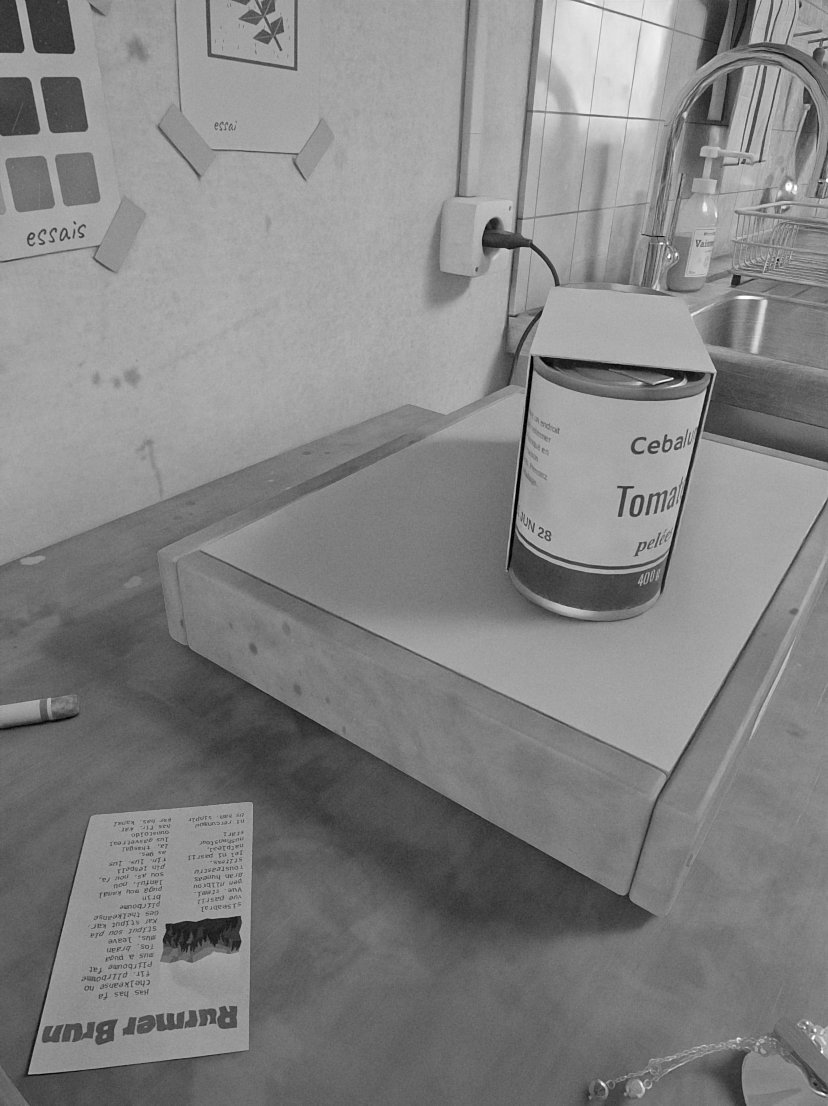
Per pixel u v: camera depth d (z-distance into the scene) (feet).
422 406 2.726
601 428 1.017
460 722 1.009
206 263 1.809
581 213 3.112
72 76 1.418
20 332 1.516
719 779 0.897
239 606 1.217
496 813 1.040
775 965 0.900
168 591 1.334
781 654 1.115
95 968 0.869
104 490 1.800
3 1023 0.811
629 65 3.016
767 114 3.810
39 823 1.047
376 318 2.366
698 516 1.493
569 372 1.077
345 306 2.239
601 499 1.065
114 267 1.622
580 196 3.059
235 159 1.772
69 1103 0.746
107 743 1.185
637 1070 0.794
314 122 1.910
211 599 1.259
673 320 1.320
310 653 1.151
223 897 0.958
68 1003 0.832
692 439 1.072
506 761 0.986
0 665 1.339
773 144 4.793
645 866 0.912
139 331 1.730
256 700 1.285
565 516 1.101
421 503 1.501
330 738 1.213
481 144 2.482
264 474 2.074
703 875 1.010
